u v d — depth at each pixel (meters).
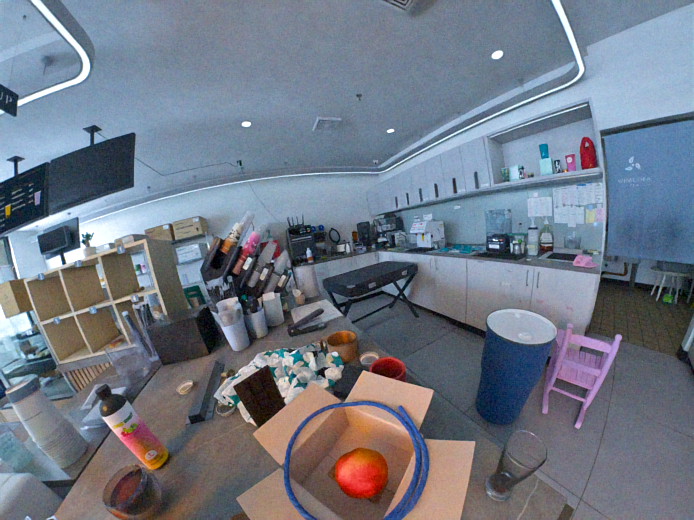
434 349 1.814
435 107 1.860
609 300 1.570
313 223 3.806
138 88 0.663
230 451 0.262
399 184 3.101
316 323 0.829
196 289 1.174
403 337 2.148
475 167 1.800
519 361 0.712
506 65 1.004
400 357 1.802
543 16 0.455
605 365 0.558
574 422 0.644
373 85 1.449
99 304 0.595
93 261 0.606
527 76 1.066
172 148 1.548
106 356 0.600
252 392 0.273
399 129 2.453
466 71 1.185
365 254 3.382
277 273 1.209
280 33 0.734
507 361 0.758
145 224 2.380
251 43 0.747
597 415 0.595
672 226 0.512
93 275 0.674
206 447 0.261
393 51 1.017
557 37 0.559
